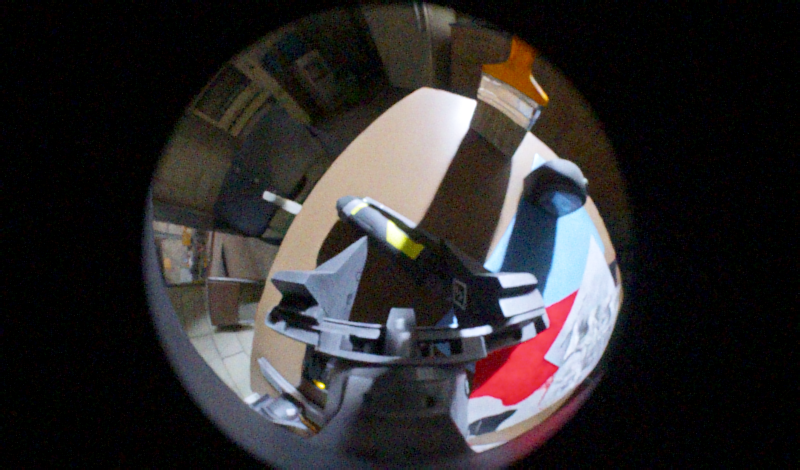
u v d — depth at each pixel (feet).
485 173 0.415
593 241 0.205
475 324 0.186
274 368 0.633
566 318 0.246
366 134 0.560
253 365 0.757
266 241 1.913
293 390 0.538
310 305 0.205
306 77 2.057
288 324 0.207
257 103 1.662
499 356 0.333
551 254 0.314
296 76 1.962
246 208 1.219
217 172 2.369
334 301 0.258
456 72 1.804
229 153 2.411
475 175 0.425
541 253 0.330
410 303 0.450
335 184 0.568
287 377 0.591
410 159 0.492
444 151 0.461
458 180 0.441
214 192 2.676
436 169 0.464
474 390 0.334
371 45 2.041
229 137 1.965
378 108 3.521
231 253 5.573
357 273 0.358
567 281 0.272
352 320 0.495
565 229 0.291
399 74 2.633
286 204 0.954
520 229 0.363
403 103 0.533
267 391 0.705
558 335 0.248
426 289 0.442
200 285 1.424
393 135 0.522
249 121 2.057
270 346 0.639
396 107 0.540
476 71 1.391
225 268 5.680
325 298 0.228
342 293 0.289
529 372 0.265
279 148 1.080
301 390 0.554
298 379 0.561
